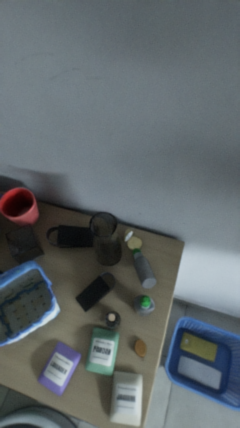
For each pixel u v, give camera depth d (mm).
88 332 690
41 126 573
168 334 1454
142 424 592
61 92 473
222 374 1349
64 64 421
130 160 576
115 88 429
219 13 299
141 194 679
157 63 371
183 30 325
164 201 673
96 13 340
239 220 638
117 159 587
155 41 347
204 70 359
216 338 1377
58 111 517
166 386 1338
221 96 383
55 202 895
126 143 534
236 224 657
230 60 337
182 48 344
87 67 412
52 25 373
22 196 836
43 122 559
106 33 358
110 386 630
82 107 488
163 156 531
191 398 1309
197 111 417
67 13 352
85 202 822
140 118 467
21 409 1221
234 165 490
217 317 1485
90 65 408
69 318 709
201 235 764
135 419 590
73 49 394
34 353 671
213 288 1141
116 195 724
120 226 836
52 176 748
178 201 652
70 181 739
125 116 474
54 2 346
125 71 398
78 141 577
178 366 1354
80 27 362
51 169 716
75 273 769
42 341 684
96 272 768
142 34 344
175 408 1292
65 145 604
